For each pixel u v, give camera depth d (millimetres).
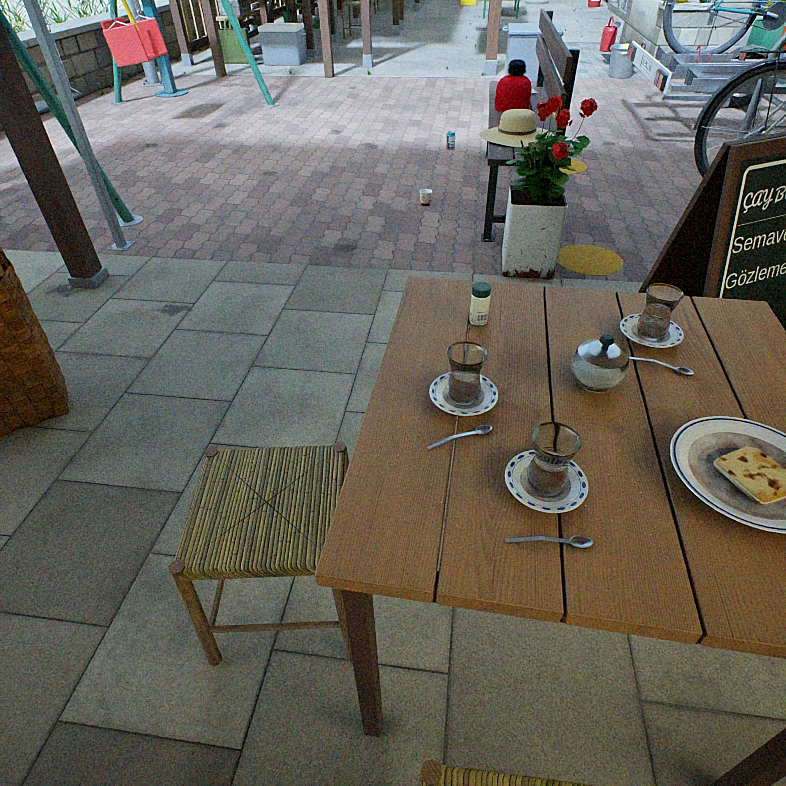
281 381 1942
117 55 4062
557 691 1144
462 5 10830
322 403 1849
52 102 2658
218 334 2174
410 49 7093
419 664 1190
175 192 3362
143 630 1259
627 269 2522
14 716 1125
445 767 741
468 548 678
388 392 909
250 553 999
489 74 5788
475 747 1069
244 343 2124
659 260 1744
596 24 8523
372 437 830
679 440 785
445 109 4761
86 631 1259
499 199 3188
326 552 678
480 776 731
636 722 1097
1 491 1580
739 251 1579
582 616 613
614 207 3070
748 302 1102
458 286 1171
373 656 855
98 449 1702
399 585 643
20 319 1577
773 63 2810
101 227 2982
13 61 1953
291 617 1277
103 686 1167
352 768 1046
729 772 964
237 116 4702
